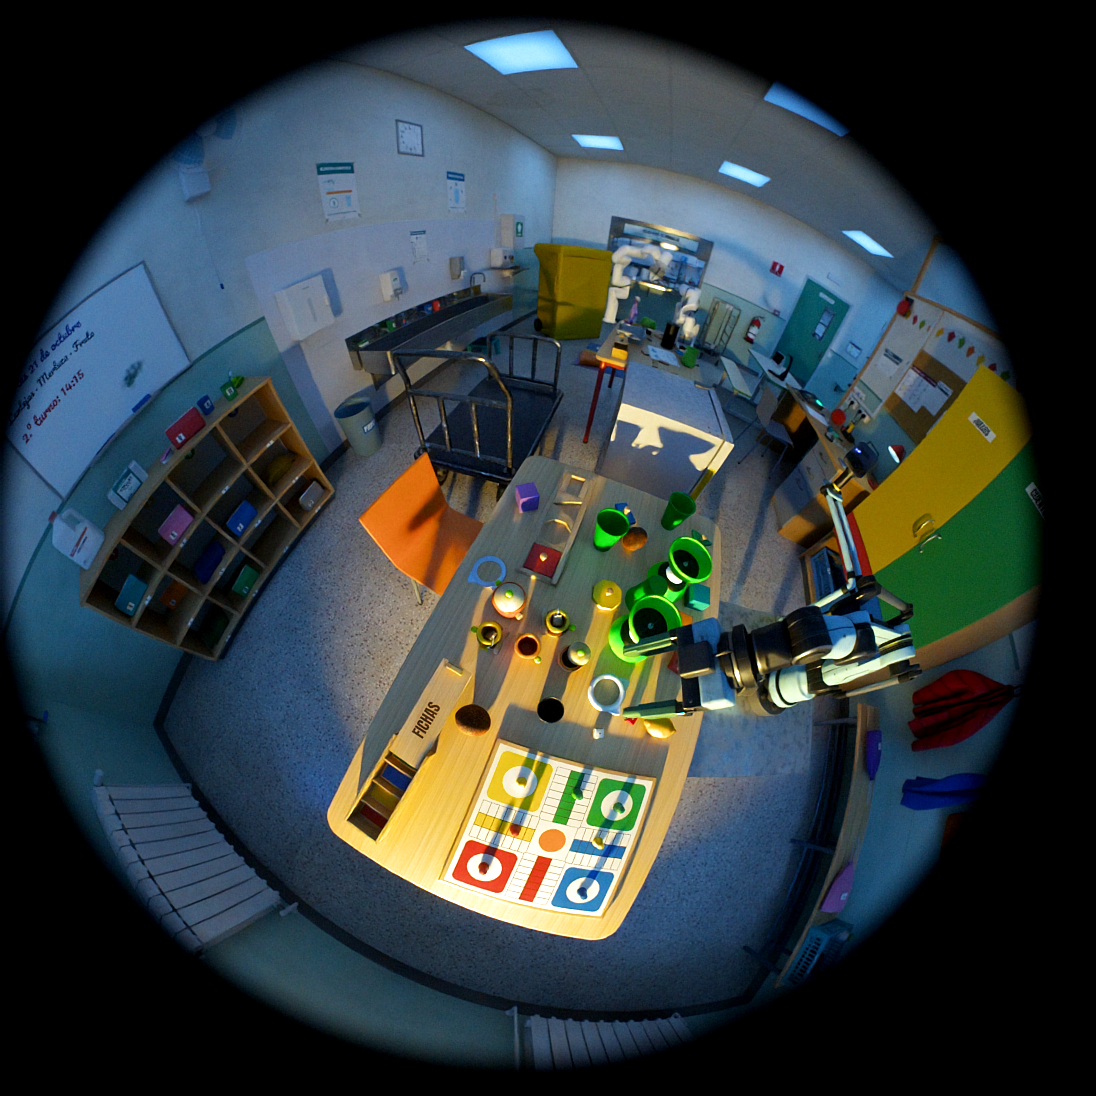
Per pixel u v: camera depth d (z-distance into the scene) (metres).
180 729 0.784
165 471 0.603
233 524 1.055
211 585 0.955
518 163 1.572
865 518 0.950
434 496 1.070
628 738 0.499
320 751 0.944
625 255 1.417
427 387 2.501
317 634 1.249
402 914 0.547
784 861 0.545
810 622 0.177
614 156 1.583
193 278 0.426
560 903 0.292
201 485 0.939
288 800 0.774
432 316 2.033
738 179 1.078
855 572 0.390
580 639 0.618
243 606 1.194
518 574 0.700
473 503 1.720
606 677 0.563
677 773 0.449
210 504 0.869
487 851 0.361
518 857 0.356
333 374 1.569
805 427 1.895
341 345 1.502
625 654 0.348
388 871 0.674
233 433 1.046
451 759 0.473
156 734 0.649
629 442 1.007
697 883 0.608
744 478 1.993
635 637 0.488
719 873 0.615
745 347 3.338
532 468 0.895
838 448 1.213
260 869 0.483
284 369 1.206
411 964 0.363
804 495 1.424
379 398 2.100
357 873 0.639
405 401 2.365
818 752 0.862
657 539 0.767
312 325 1.129
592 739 0.502
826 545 1.345
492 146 1.175
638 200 2.192
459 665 0.580
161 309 0.370
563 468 0.900
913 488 0.592
